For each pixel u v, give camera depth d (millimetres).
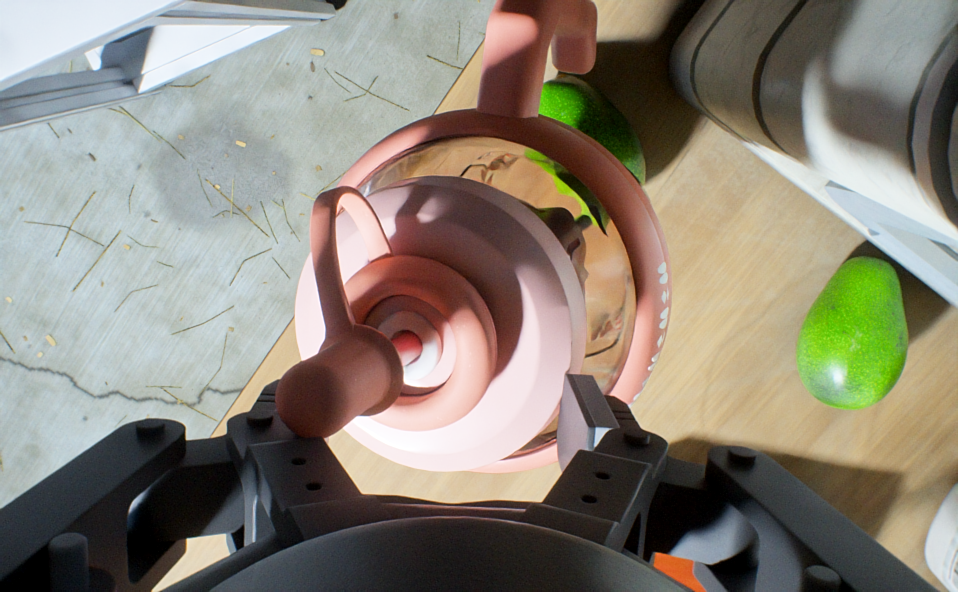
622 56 484
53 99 898
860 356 478
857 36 243
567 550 76
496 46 237
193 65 1117
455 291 194
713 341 535
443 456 216
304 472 132
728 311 530
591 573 73
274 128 1280
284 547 119
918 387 547
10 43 513
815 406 549
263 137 1284
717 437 555
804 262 521
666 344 535
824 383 491
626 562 78
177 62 1115
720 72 363
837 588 121
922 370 543
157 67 1106
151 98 1265
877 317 481
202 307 1360
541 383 205
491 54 238
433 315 200
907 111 203
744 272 522
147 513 154
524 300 200
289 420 155
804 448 558
